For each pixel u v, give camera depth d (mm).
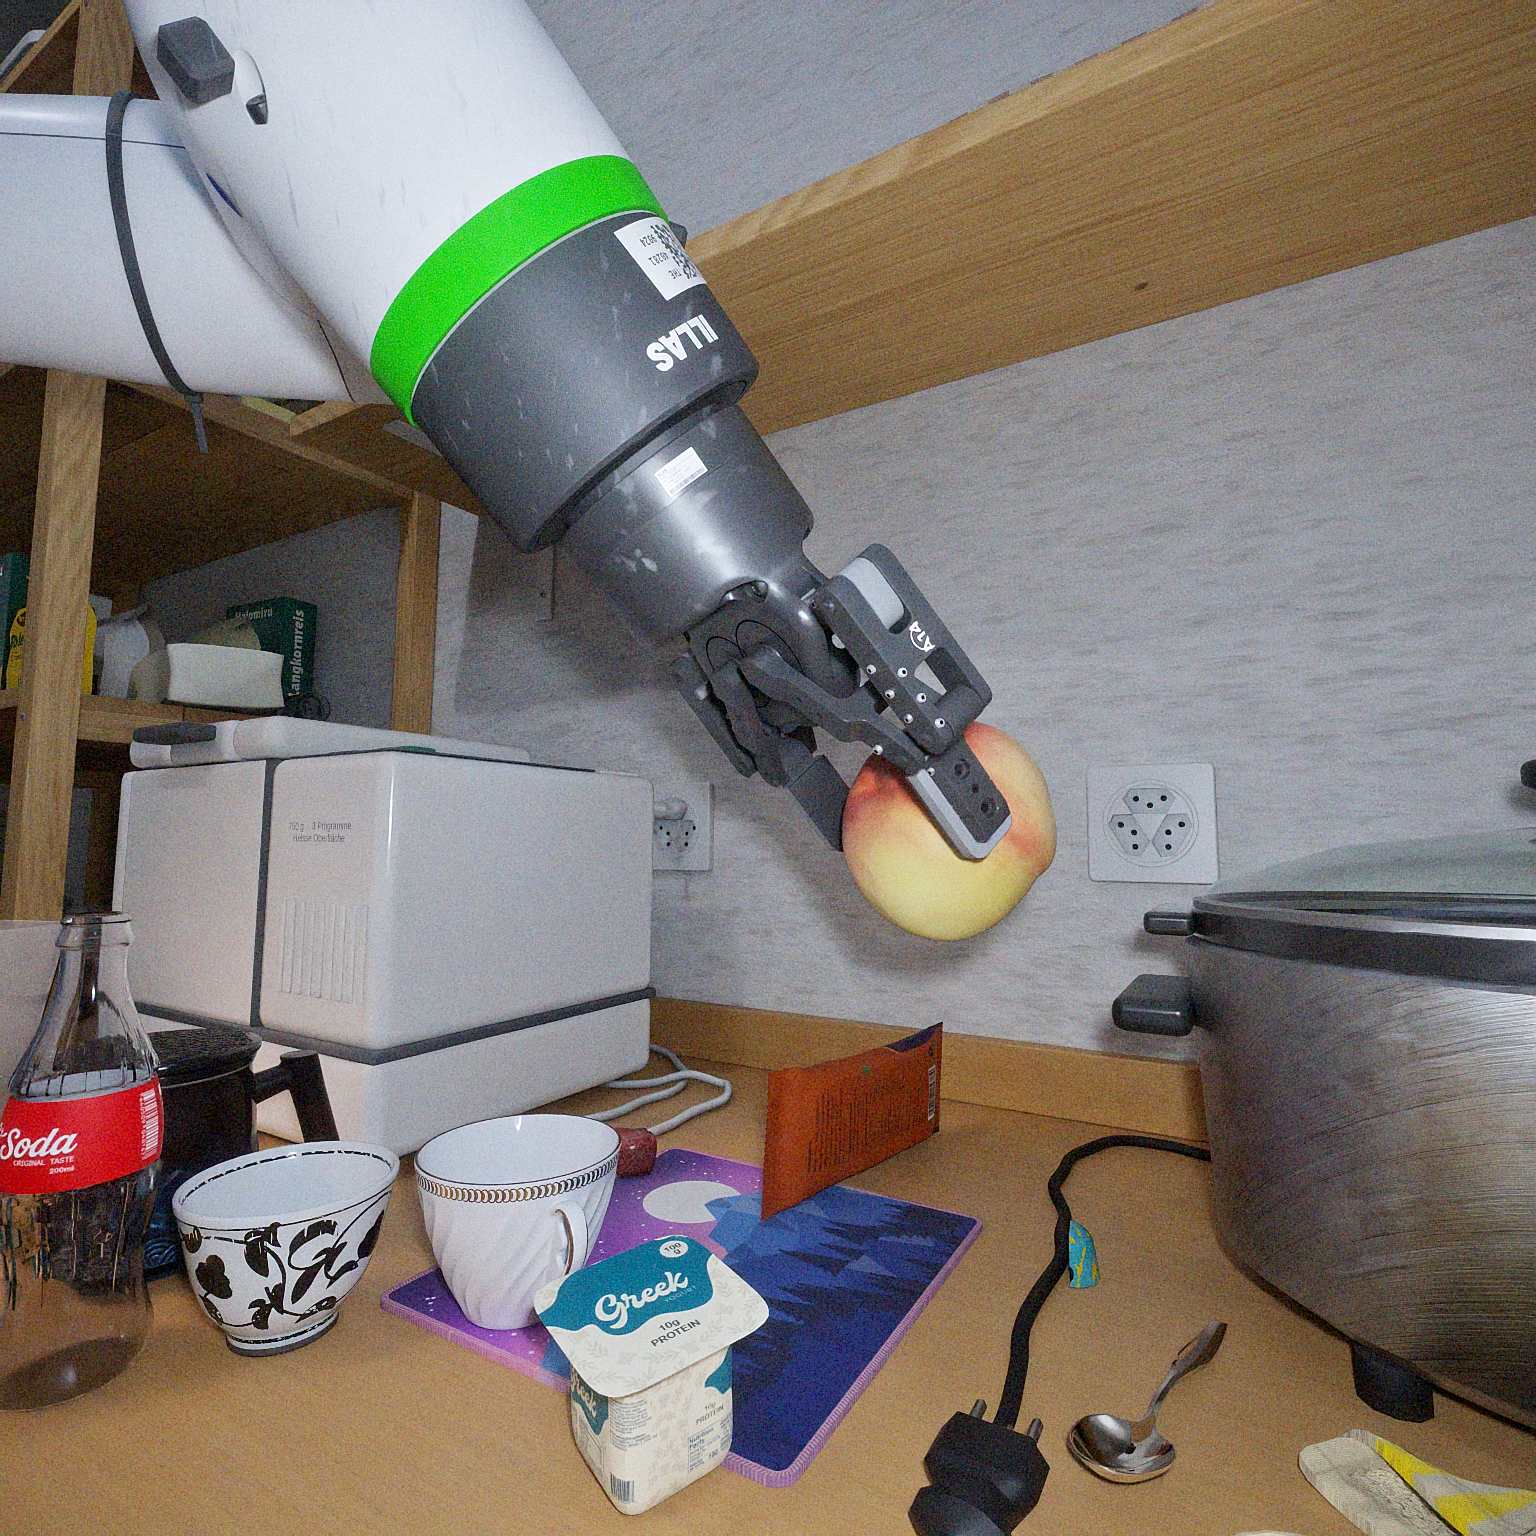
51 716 727
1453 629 544
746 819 809
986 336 668
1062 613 672
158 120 303
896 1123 523
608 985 678
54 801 726
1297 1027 316
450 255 216
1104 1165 534
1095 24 698
